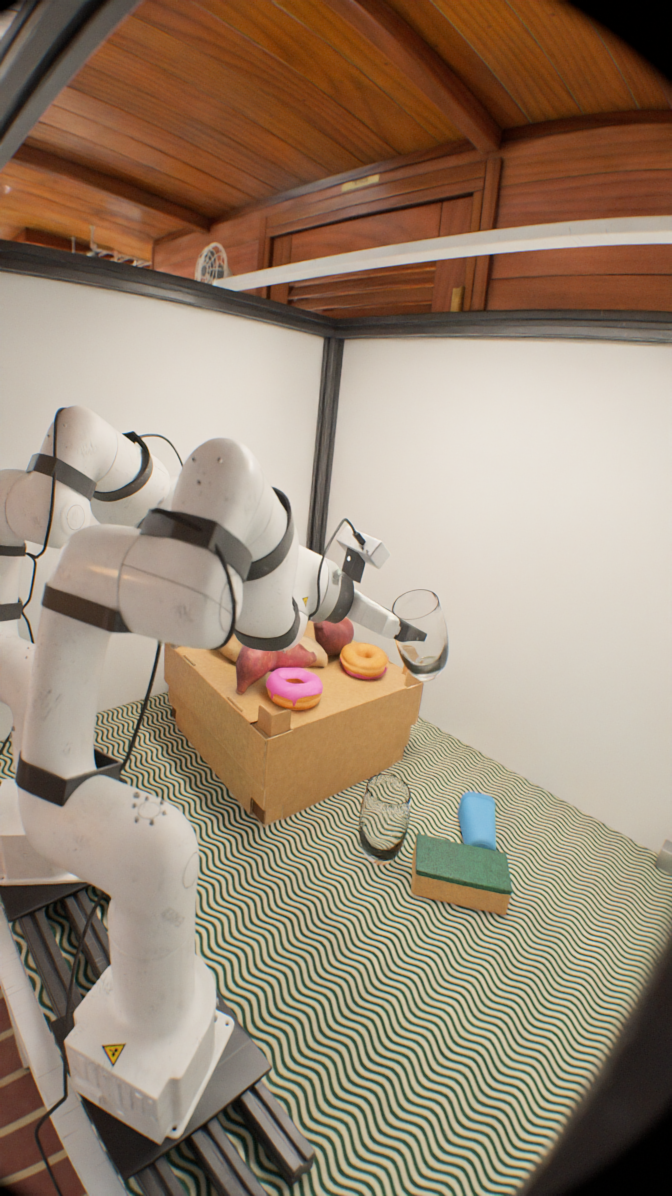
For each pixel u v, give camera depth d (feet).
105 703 3.802
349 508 4.493
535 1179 0.267
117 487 2.276
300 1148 1.443
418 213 3.919
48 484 1.974
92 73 3.252
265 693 3.103
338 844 2.841
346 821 3.013
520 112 3.042
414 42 2.545
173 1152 1.464
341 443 4.471
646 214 2.761
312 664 3.463
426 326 3.560
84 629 1.437
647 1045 0.216
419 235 3.945
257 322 3.839
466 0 2.189
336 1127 1.588
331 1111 1.635
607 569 2.980
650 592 2.810
